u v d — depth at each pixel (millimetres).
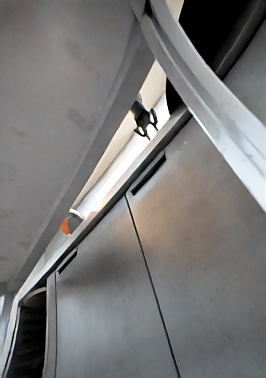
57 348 745
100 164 2464
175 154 563
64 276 839
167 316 464
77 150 535
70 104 457
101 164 2468
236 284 379
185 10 463
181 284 458
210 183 466
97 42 409
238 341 356
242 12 483
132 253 593
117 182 687
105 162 2463
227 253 403
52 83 430
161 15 338
